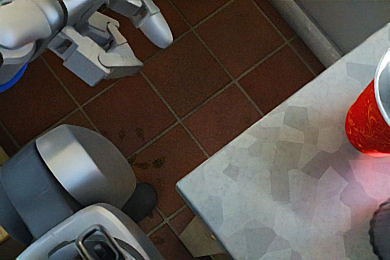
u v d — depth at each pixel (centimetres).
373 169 47.3
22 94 128.7
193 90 131.2
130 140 127.9
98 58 53.3
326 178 46.9
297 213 46.1
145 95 130.3
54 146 55.8
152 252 49.4
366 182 47.0
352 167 47.2
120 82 130.6
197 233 79.9
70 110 128.5
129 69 56.2
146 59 132.3
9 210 54.6
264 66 133.5
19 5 47.8
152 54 132.6
